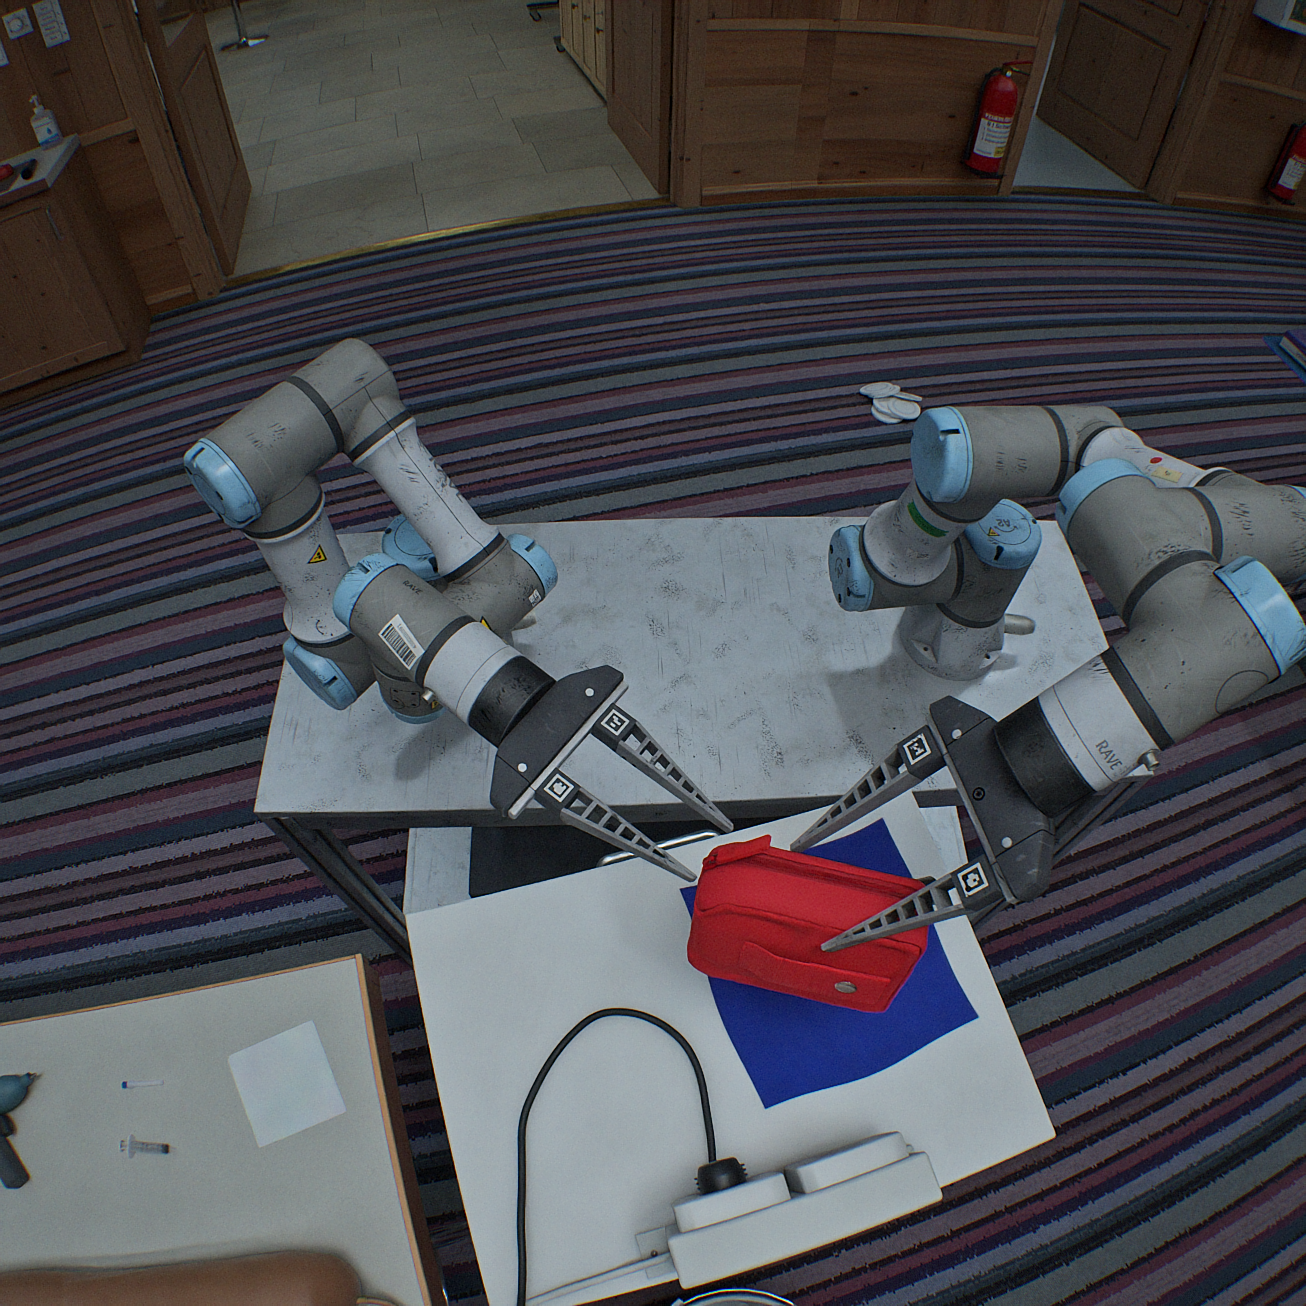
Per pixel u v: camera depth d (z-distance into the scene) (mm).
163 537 2078
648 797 884
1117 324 2745
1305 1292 1144
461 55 4289
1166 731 388
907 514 714
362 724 922
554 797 548
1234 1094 1373
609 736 575
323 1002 773
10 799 1653
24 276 2044
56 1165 658
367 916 1194
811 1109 680
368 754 902
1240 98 2942
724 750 914
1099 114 3541
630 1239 620
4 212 1843
